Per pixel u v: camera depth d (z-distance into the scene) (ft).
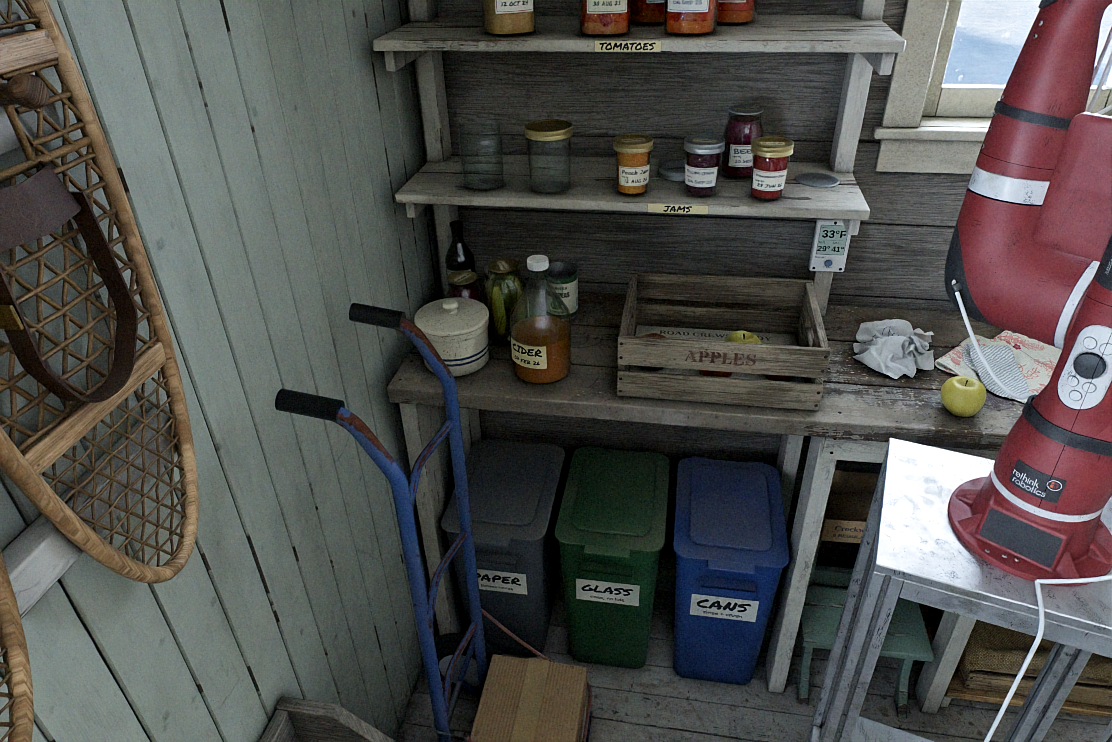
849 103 4.669
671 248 5.726
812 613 5.937
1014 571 3.280
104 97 2.505
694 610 5.718
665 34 4.175
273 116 3.527
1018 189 3.166
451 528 5.655
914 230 5.338
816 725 5.395
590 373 4.941
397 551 5.595
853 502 5.979
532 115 5.353
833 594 6.088
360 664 5.041
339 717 3.881
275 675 3.914
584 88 5.191
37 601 2.242
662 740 5.806
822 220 5.042
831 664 5.017
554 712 5.334
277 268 3.654
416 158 5.422
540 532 5.595
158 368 2.636
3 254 2.174
